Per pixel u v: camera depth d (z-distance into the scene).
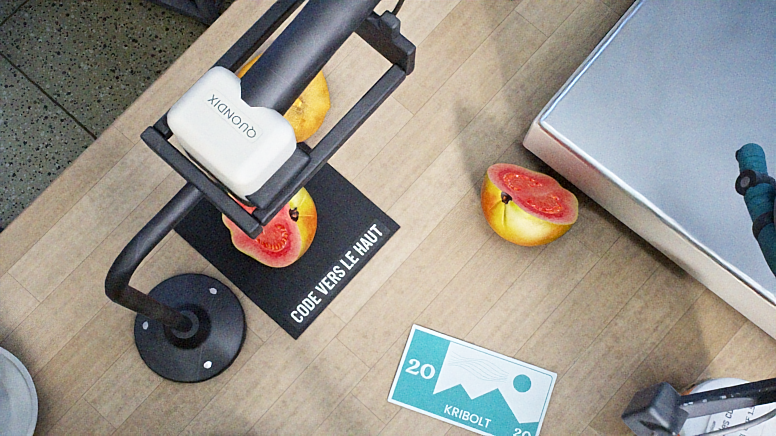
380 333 0.866
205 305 0.857
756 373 0.856
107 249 0.883
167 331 0.846
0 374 0.857
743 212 0.783
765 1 0.817
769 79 0.804
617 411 0.851
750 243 0.778
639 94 0.803
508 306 0.870
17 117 1.874
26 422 0.843
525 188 0.843
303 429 0.851
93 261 0.881
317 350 0.864
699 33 0.813
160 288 0.866
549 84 0.910
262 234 0.845
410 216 0.887
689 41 0.811
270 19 0.631
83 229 0.887
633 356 0.860
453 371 0.858
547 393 0.853
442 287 0.874
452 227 0.884
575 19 0.922
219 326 0.855
